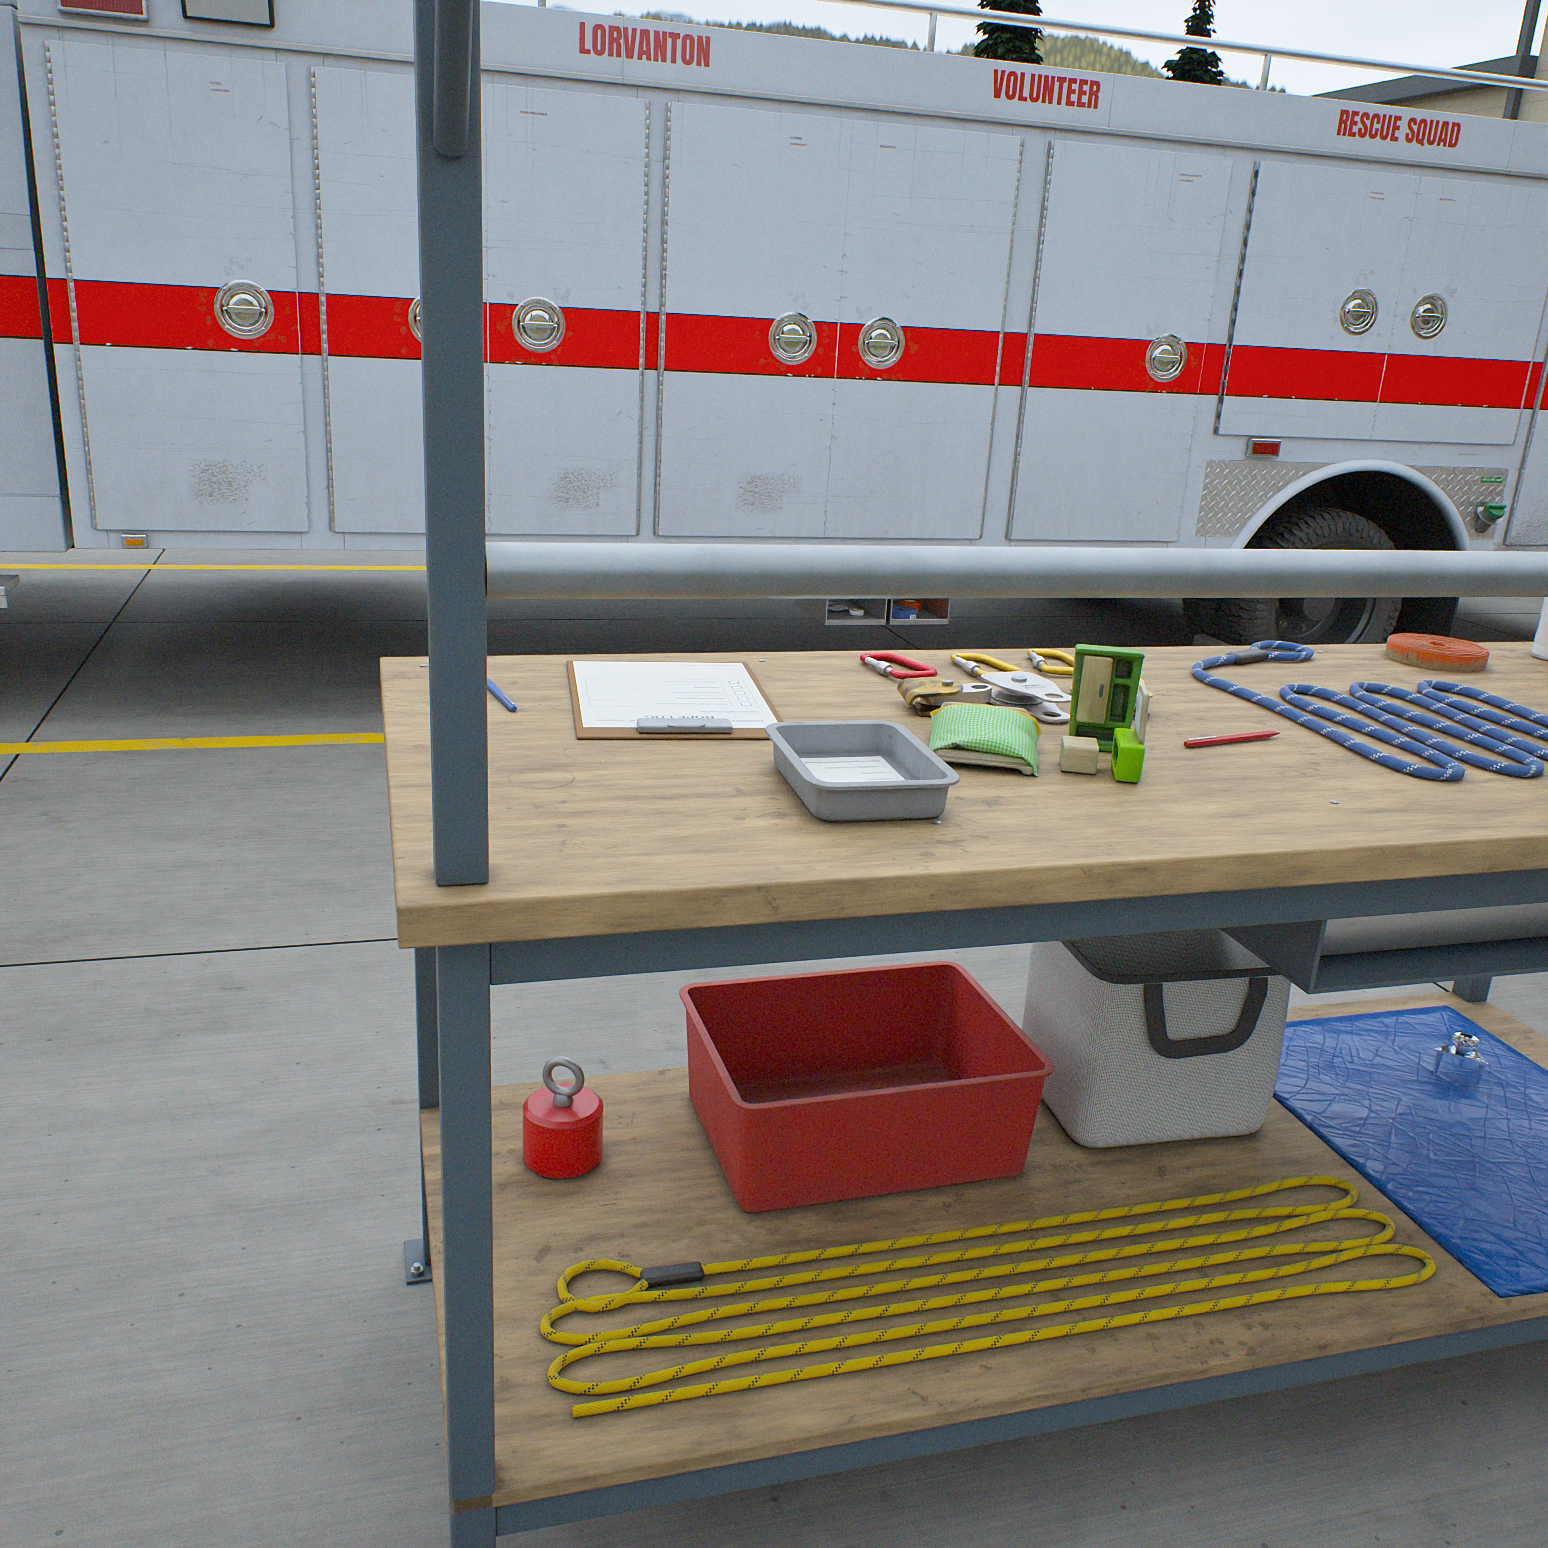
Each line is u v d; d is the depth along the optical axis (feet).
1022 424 14.907
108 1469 5.144
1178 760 4.824
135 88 11.725
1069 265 14.483
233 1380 5.593
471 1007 3.581
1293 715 5.387
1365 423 16.077
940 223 13.970
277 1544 4.880
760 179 13.355
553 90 12.611
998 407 14.822
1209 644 17.193
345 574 21.188
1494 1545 5.167
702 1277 5.043
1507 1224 5.597
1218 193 14.678
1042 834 4.049
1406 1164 6.016
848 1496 5.215
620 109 12.814
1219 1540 5.119
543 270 13.081
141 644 16.537
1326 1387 5.898
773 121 13.217
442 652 3.264
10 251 12.465
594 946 3.640
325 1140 7.192
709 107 13.020
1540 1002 9.509
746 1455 4.339
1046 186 14.153
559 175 12.853
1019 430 14.933
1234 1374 4.866
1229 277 15.071
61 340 12.214
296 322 12.642
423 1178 6.126
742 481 14.266
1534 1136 6.288
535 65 12.544
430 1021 5.890
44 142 11.710
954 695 5.212
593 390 13.562
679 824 3.962
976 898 3.784
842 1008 6.364
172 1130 7.200
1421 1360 5.124
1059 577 3.644
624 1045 8.276
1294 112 14.668
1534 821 4.411
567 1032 8.385
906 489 14.786
